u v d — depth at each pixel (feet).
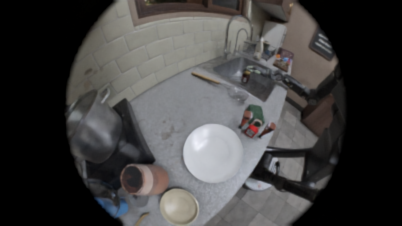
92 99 0.450
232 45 2.519
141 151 0.669
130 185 0.347
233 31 2.131
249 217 1.866
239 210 2.100
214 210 0.539
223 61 2.217
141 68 1.216
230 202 2.331
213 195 0.629
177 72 1.811
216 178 0.688
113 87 1.004
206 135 0.975
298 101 4.637
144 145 0.772
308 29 2.006
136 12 0.649
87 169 0.427
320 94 0.976
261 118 1.016
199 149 0.891
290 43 3.245
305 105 4.301
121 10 0.484
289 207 1.719
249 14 2.016
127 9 0.527
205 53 2.016
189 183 0.698
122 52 0.852
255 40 3.380
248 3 1.687
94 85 0.741
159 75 1.547
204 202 0.589
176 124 1.092
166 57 1.430
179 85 1.574
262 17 2.571
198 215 0.509
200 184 0.694
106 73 0.821
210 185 0.688
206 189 0.665
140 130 0.967
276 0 1.143
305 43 2.580
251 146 0.909
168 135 1.000
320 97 1.007
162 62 1.435
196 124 1.093
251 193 2.460
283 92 1.502
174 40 1.322
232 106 1.265
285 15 1.817
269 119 1.119
